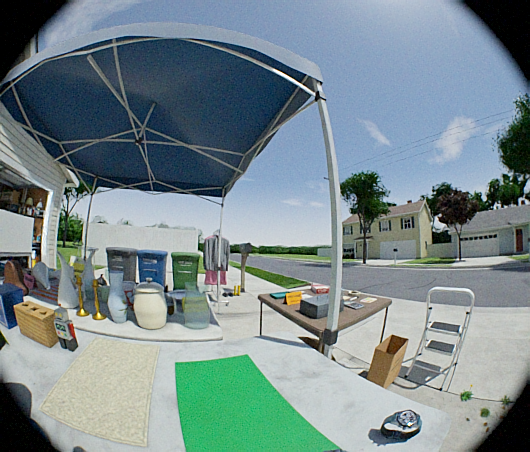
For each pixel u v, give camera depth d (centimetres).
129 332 47.7
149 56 52.6
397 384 71.2
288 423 20.1
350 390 28.1
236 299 355.7
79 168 135.4
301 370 40.7
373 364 83.8
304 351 52.0
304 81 78.0
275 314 272.8
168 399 22.9
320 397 27.8
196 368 38.0
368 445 9.7
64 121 63.8
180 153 205.2
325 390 30.2
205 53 62.0
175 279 296.3
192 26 36.2
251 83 94.1
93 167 164.3
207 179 263.9
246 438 15.9
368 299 117.1
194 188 265.9
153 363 34.6
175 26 32.6
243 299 359.0
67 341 20.4
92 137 113.5
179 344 50.2
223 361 44.0
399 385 69.1
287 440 15.4
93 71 41.9
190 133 169.3
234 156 190.8
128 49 38.9
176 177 243.9
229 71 84.8
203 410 22.2
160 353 41.4
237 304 320.7
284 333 68.0
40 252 161.1
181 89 109.8
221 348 52.7
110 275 52.9
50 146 65.5
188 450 10.3
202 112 132.3
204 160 219.8
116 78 63.3
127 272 254.4
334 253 55.9
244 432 17.5
